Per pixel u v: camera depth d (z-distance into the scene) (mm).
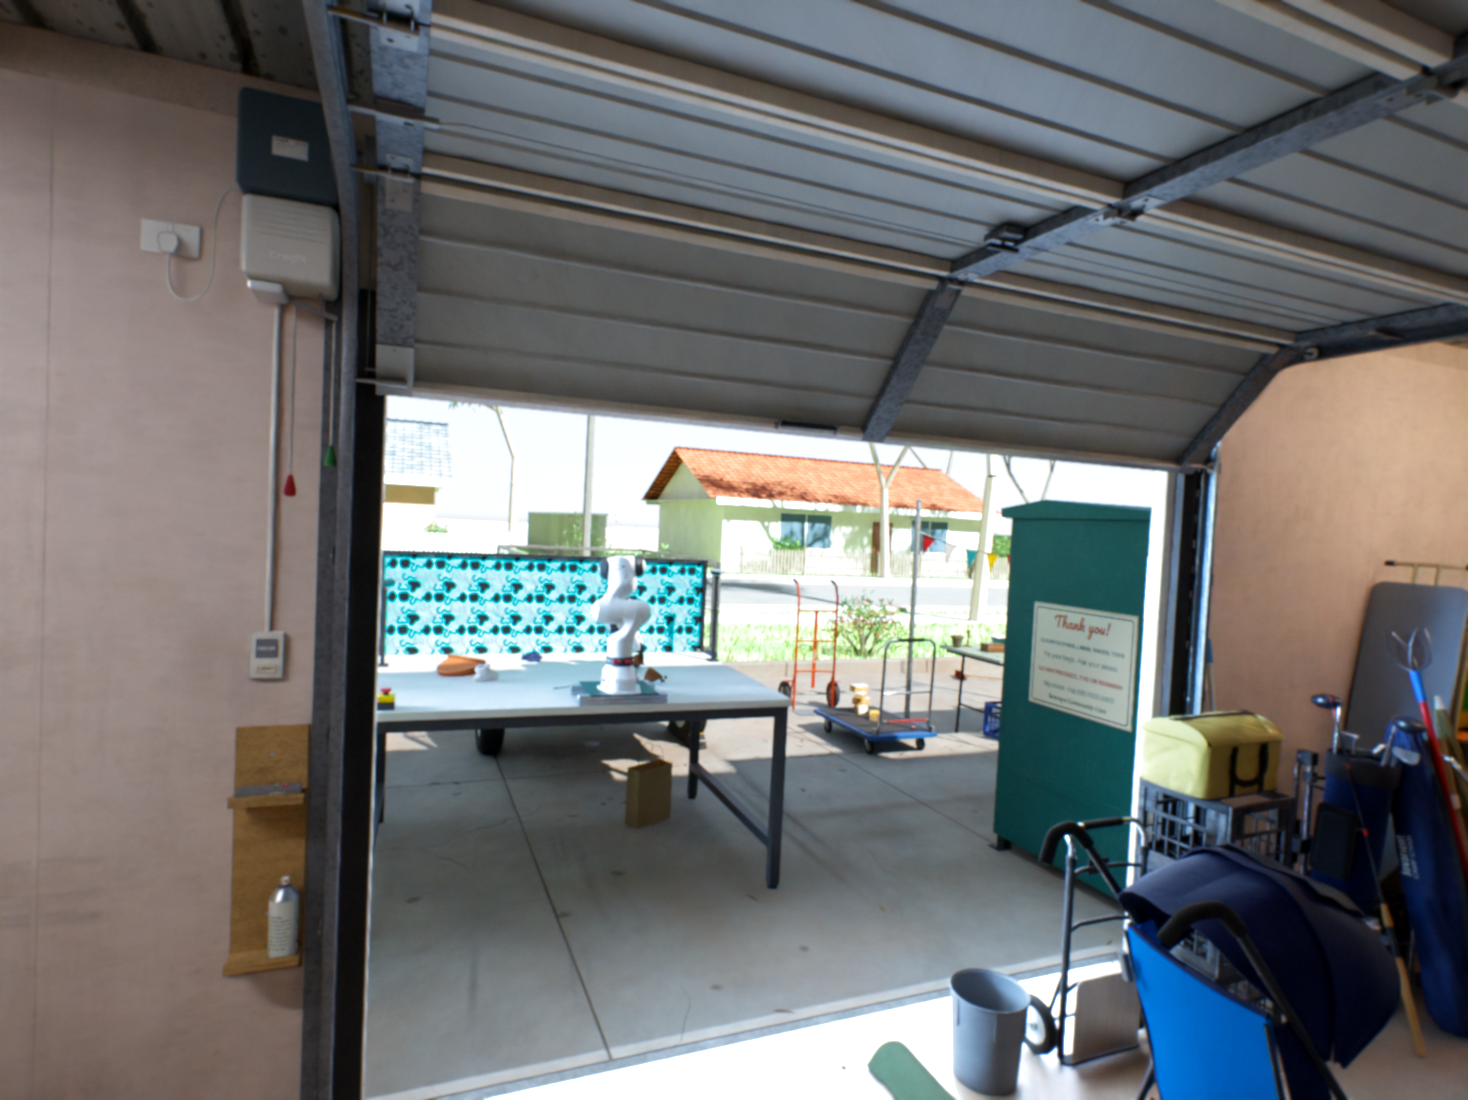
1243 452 3279
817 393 2395
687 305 2087
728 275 2056
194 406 1897
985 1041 2396
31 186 1762
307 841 2035
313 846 2037
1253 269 2100
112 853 1879
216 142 1888
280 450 1969
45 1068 1850
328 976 1967
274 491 1959
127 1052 1910
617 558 3656
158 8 1673
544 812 4525
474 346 2018
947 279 2184
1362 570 3615
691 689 3786
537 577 4531
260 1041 2016
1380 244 1889
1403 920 3258
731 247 1967
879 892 3728
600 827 4346
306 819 2024
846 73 1290
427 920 3273
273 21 1705
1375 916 3176
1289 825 2723
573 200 1777
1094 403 2740
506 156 1651
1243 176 1579
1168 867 1701
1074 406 2726
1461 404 3841
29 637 1800
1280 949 1468
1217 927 1506
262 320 1941
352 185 1653
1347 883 2962
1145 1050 2659
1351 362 3513
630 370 2175
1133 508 3689
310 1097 2063
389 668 3931
